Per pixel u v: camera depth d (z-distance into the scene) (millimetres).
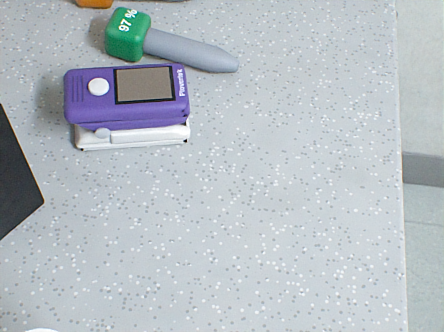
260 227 366
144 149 391
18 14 447
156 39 415
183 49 415
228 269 351
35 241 355
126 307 337
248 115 408
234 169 386
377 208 376
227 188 379
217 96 416
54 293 339
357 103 418
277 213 371
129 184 377
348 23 457
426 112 1314
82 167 382
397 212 375
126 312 335
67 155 386
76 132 387
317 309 341
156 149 391
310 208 374
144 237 359
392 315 341
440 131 1353
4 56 426
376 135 405
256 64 432
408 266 1379
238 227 365
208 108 410
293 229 366
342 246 362
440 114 1314
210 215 368
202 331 332
